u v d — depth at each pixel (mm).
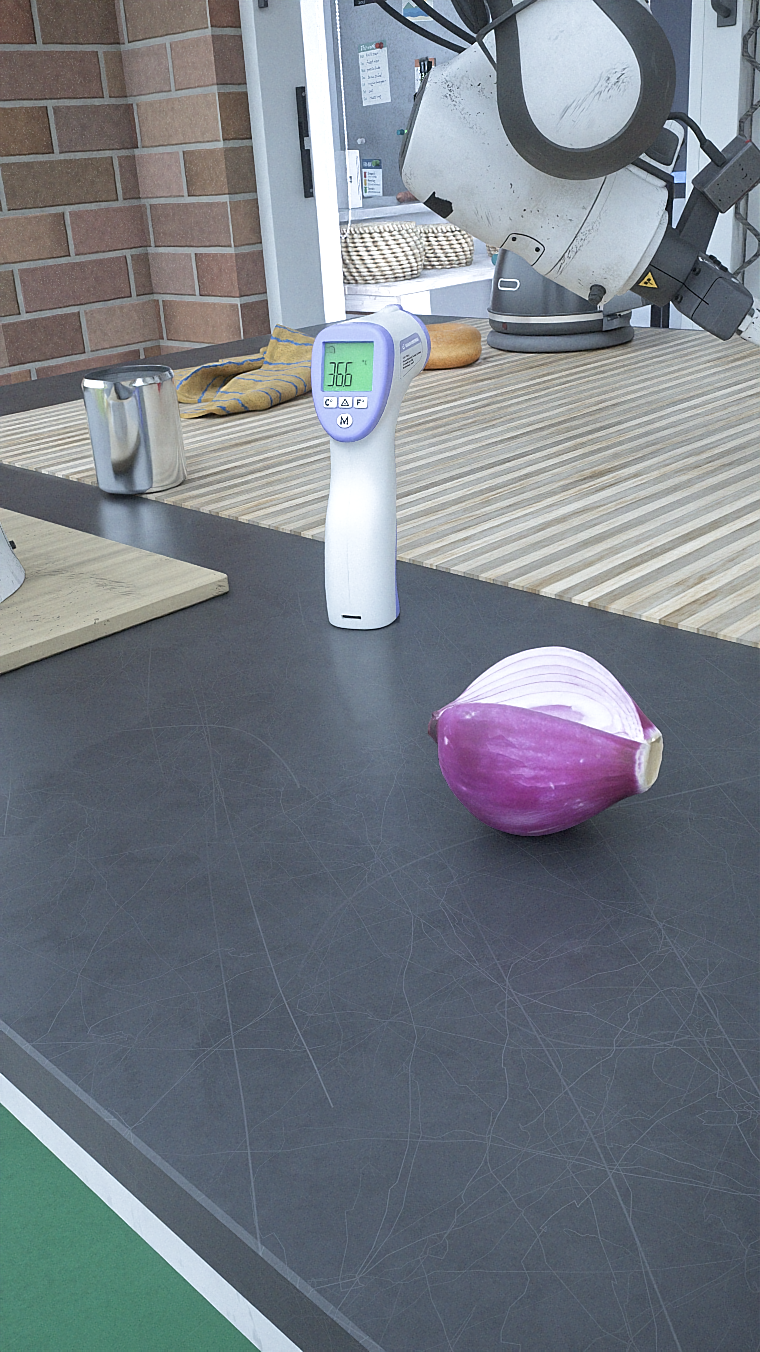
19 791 491
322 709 544
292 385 1215
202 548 783
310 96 2170
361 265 2501
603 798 403
